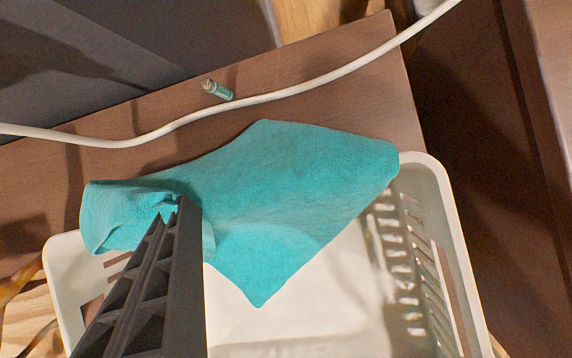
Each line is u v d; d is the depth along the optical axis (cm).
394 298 22.1
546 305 28.7
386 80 21.6
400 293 22.0
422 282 20.5
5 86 20.6
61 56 18.6
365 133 22.2
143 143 26.7
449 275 21.4
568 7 19.6
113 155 27.5
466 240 46.6
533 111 22.1
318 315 23.5
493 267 38.9
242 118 24.3
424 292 20.7
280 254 23.2
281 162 15.0
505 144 28.6
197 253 10.6
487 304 44.6
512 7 21.5
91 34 17.1
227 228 22.1
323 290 23.3
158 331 8.6
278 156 15.5
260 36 65.8
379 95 21.8
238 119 24.4
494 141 30.5
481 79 30.0
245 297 24.9
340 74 21.8
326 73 22.6
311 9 95.6
